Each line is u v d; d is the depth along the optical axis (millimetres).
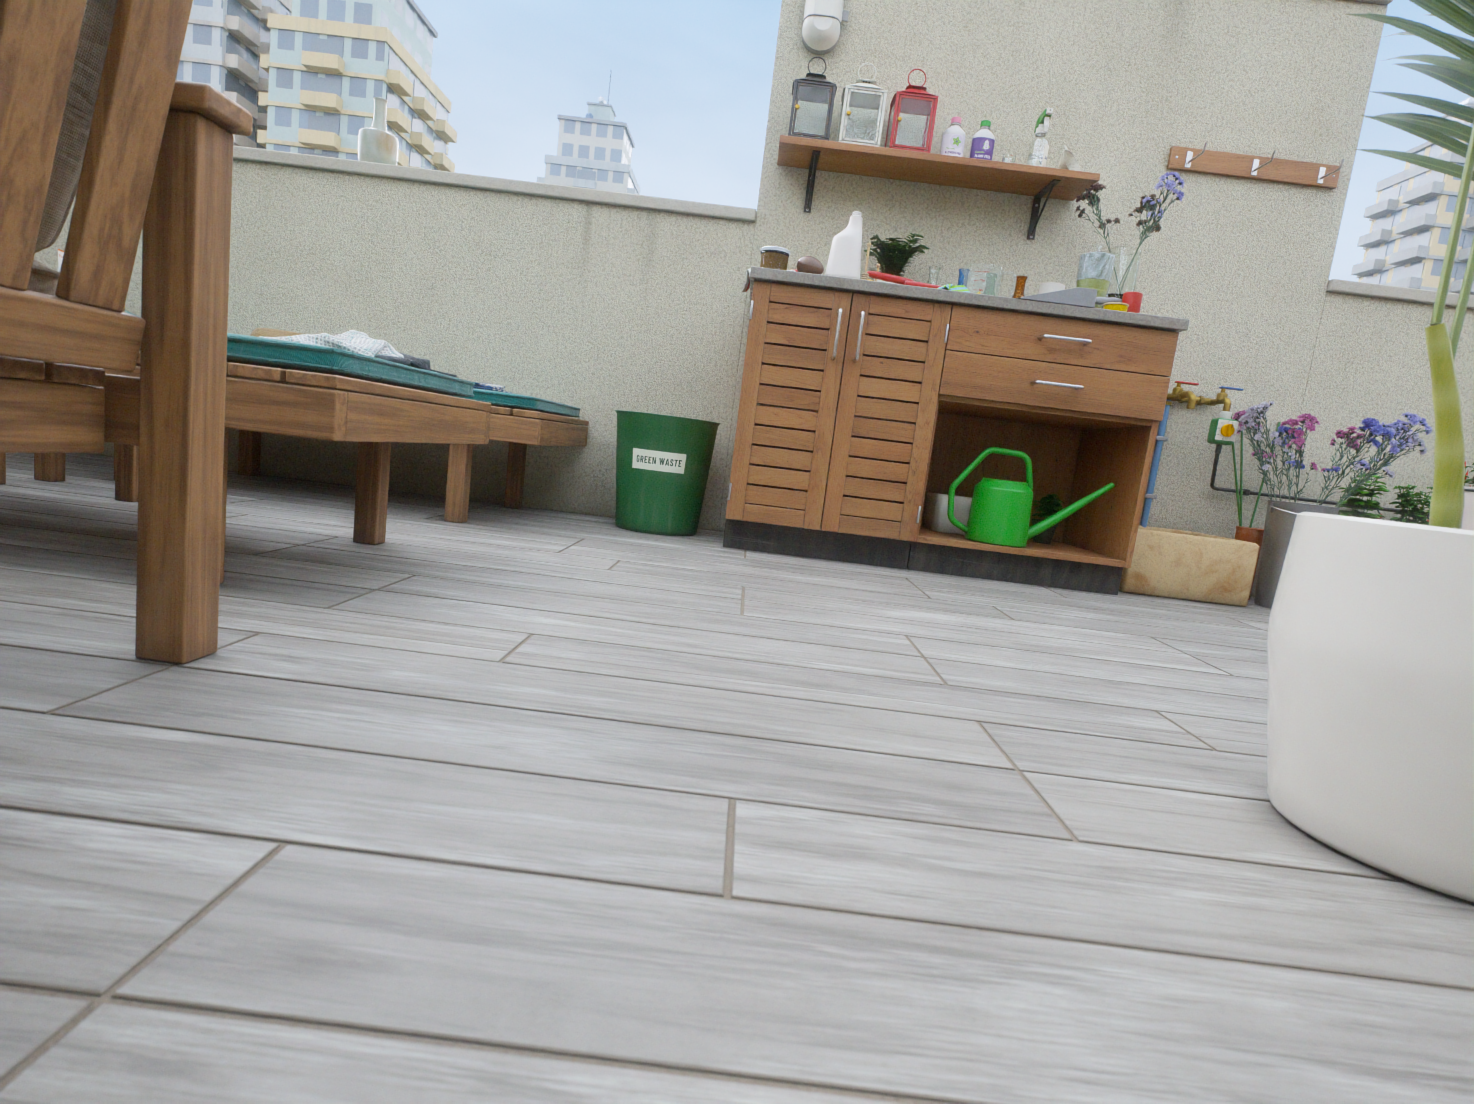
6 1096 319
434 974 418
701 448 2441
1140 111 2569
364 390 1142
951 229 2630
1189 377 2679
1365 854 682
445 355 2720
